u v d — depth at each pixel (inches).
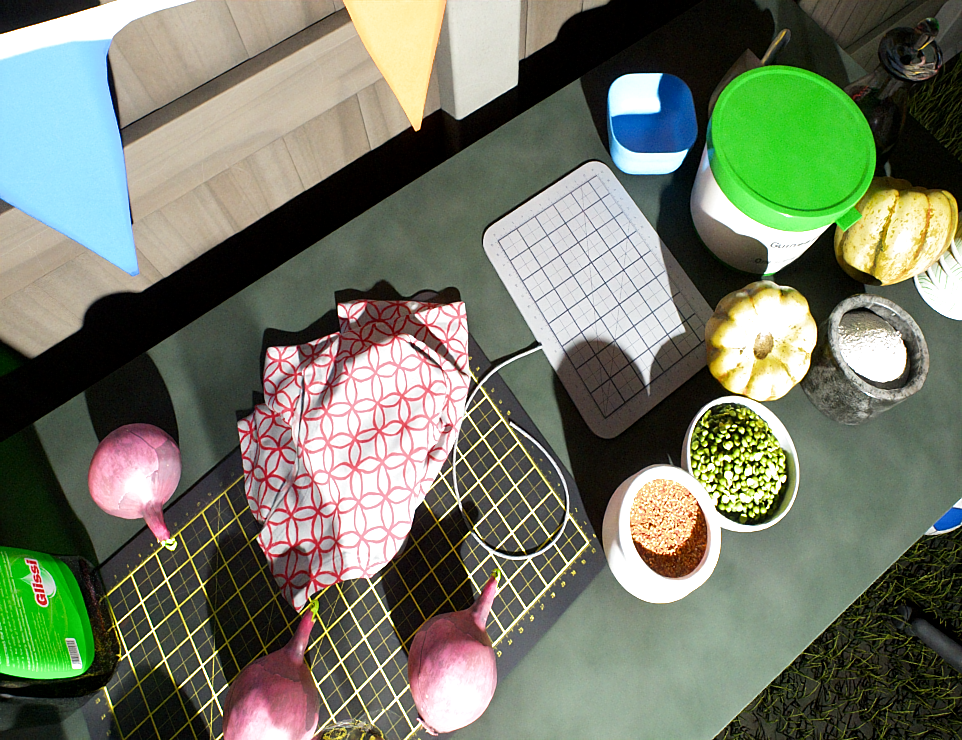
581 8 29.33
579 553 18.72
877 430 19.92
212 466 20.22
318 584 18.01
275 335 21.96
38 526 19.66
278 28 20.60
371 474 18.46
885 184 20.34
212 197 24.04
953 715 47.66
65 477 20.25
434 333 21.43
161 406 21.08
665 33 26.91
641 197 23.66
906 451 19.63
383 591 18.49
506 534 19.00
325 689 17.53
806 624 17.83
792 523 18.91
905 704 48.15
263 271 28.92
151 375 21.54
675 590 15.49
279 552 18.82
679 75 25.96
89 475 17.60
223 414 20.90
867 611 50.74
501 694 17.42
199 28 19.02
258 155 23.93
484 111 27.48
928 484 19.21
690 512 16.76
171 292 26.32
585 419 20.29
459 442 20.16
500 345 21.51
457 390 20.11
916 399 20.26
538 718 17.16
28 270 20.44
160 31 18.36
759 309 17.93
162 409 21.04
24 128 14.34
